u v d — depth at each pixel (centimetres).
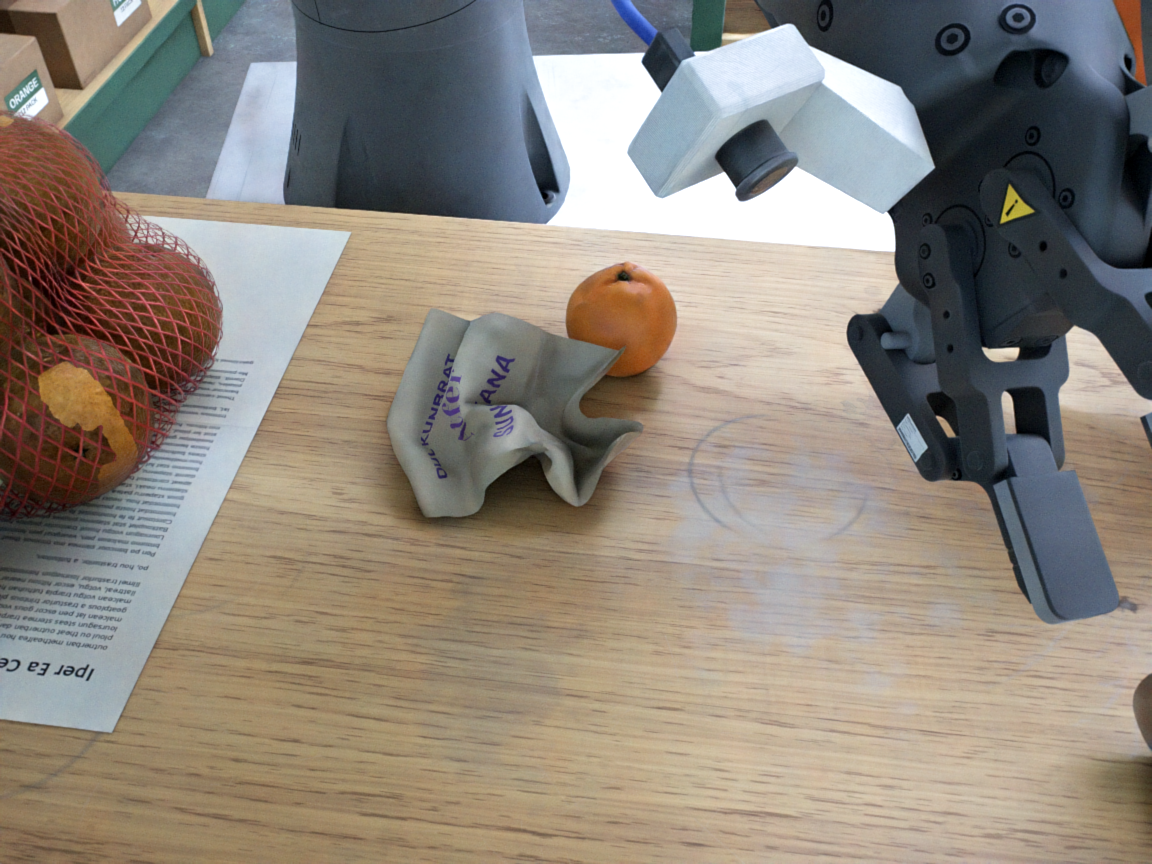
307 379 56.9
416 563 48.5
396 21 75.4
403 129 80.4
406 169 81.9
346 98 80.1
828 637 45.7
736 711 43.3
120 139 217.8
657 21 261.6
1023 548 28.0
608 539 49.4
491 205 85.0
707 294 61.9
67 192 48.8
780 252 64.7
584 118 101.5
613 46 252.5
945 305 29.0
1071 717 43.1
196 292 53.1
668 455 53.1
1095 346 58.7
